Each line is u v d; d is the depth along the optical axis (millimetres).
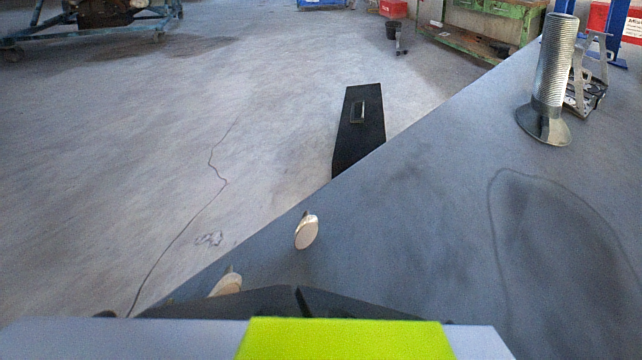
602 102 261
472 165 157
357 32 2853
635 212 133
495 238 113
